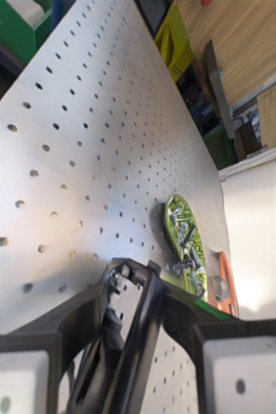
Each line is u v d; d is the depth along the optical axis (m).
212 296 0.323
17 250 0.084
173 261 0.219
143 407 0.132
